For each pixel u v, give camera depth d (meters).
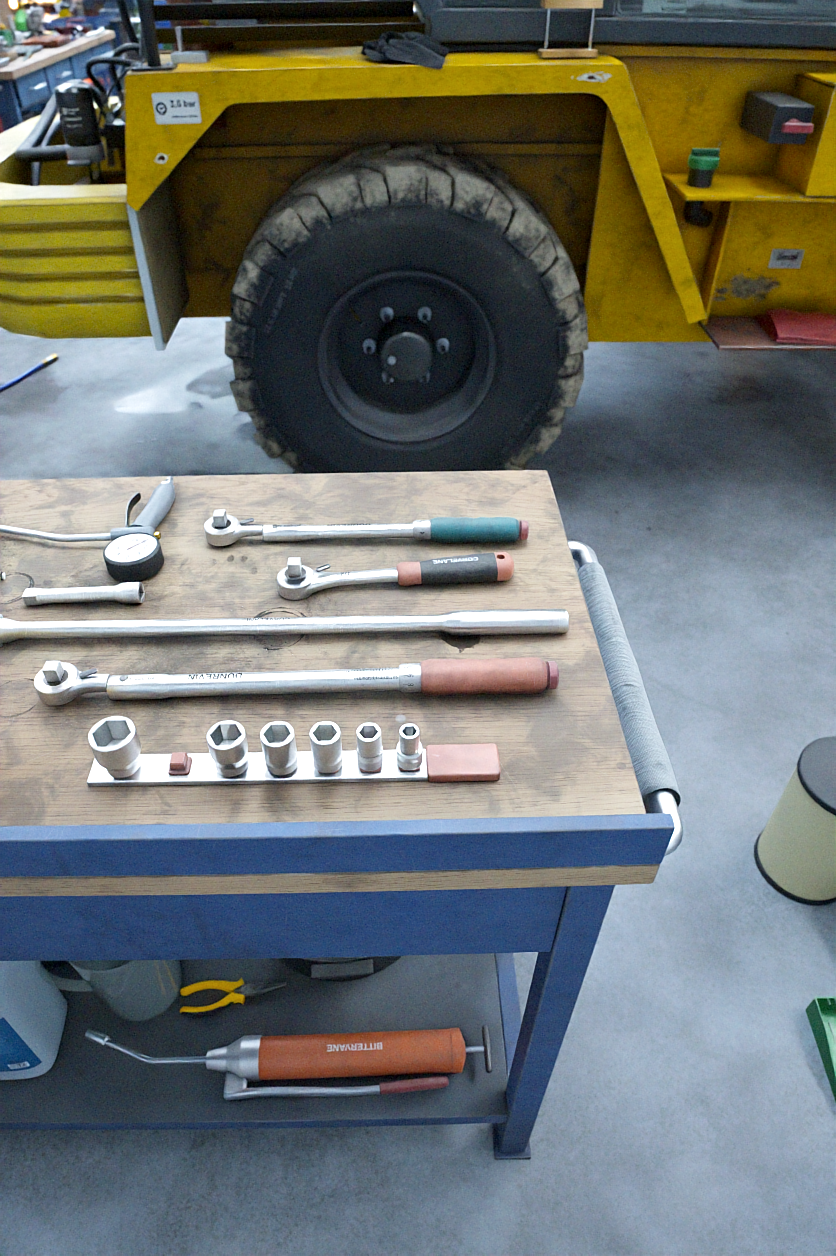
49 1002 1.121
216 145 2.064
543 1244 1.106
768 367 3.269
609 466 2.679
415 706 0.738
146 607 0.843
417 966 1.242
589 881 0.627
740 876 1.541
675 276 1.976
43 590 0.840
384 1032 1.125
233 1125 1.089
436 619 0.798
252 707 0.738
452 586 0.868
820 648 2.018
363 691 0.752
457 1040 1.105
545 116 2.037
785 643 2.033
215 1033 1.166
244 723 0.723
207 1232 1.117
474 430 2.266
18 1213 1.130
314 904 0.687
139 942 0.728
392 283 2.121
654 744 0.797
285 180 2.125
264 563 0.899
